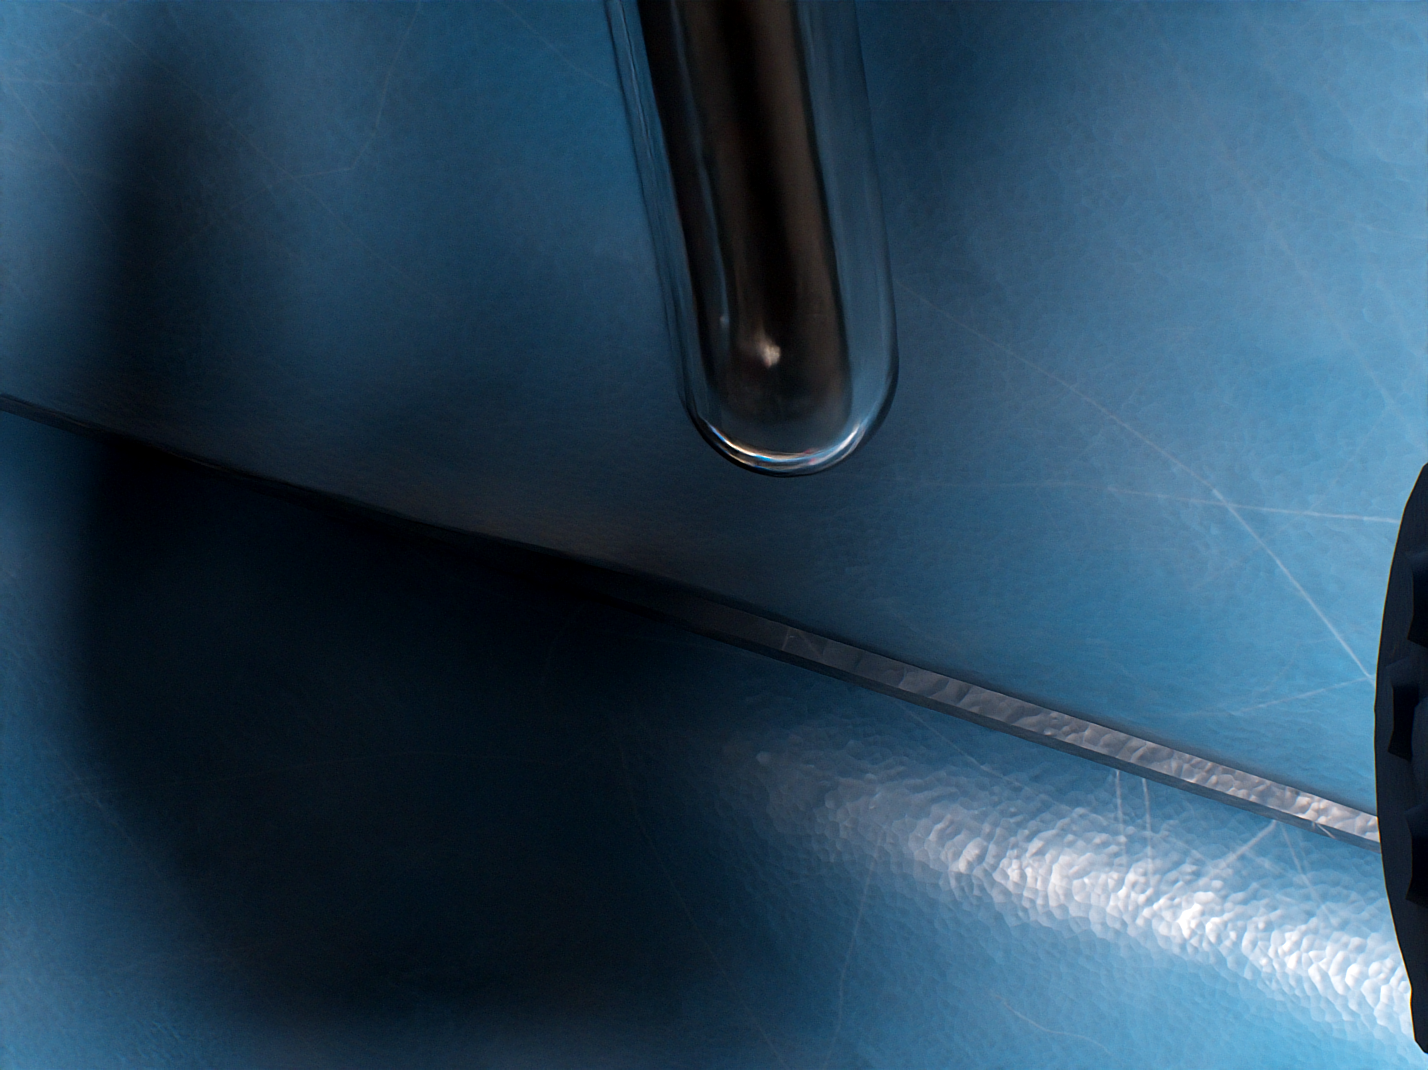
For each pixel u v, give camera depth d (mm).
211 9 286
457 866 358
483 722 347
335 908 365
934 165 271
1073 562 299
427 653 347
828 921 342
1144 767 335
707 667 344
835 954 344
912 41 264
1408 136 255
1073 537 297
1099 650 307
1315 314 270
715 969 351
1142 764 335
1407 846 101
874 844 338
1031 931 337
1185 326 276
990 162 269
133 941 381
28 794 369
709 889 345
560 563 345
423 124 286
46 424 357
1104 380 283
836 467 300
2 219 311
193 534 351
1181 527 292
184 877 369
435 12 278
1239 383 278
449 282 297
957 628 312
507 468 312
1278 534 288
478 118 284
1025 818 337
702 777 341
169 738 356
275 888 366
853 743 340
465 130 285
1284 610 294
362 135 289
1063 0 257
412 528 348
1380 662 108
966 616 310
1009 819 337
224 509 353
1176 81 258
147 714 355
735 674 344
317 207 297
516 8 275
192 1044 390
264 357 312
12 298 318
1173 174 264
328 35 283
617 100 278
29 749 364
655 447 304
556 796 347
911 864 338
